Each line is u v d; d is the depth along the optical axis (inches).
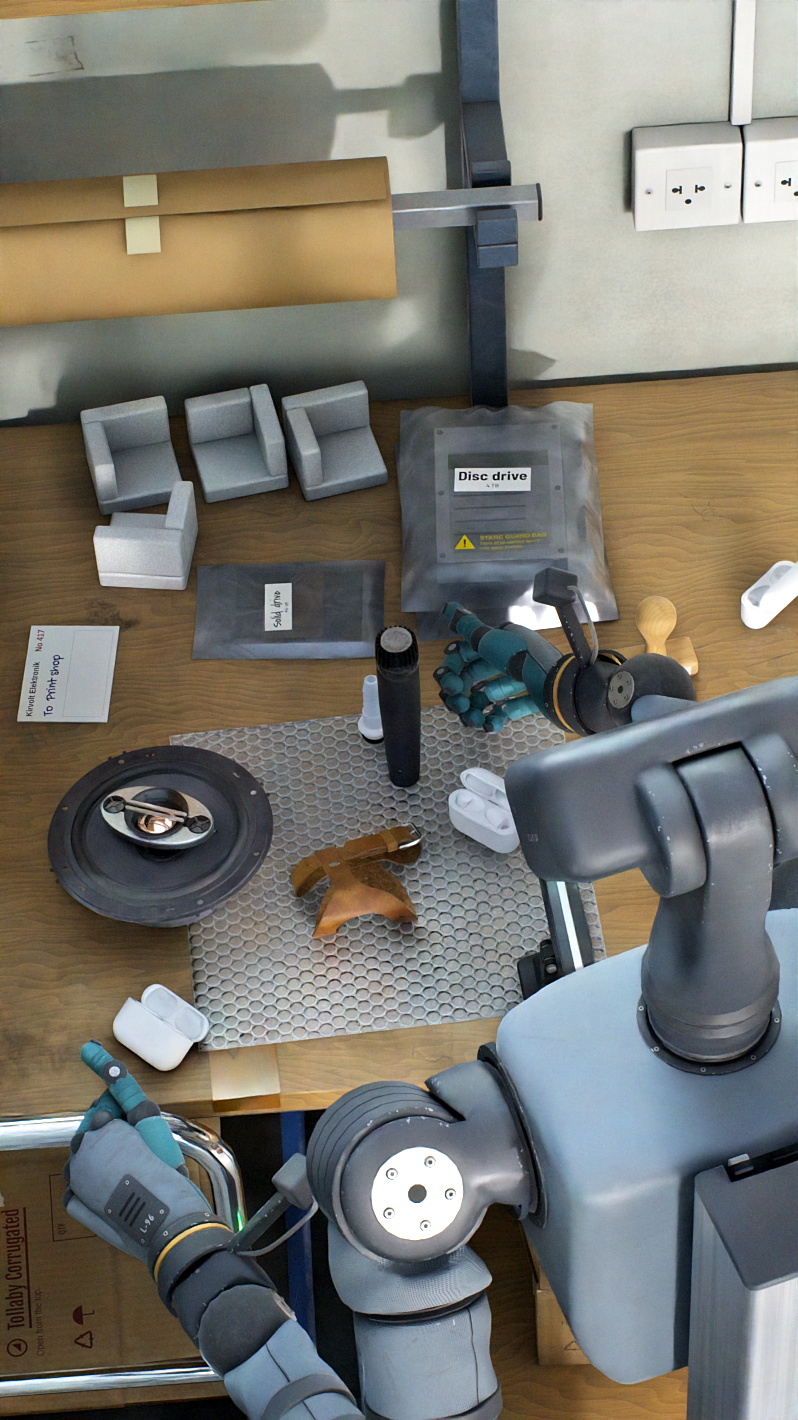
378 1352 79.64
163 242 101.60
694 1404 81.51
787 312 116.71
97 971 102.73
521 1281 124.21
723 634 110.27
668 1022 77.52
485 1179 78.64
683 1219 78.00
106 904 101.57
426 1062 100.12
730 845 72.71
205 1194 125.87
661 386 117.63
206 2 93.72
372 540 113.57
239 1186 100.11
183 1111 99.97
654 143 109.91
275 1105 99.98
